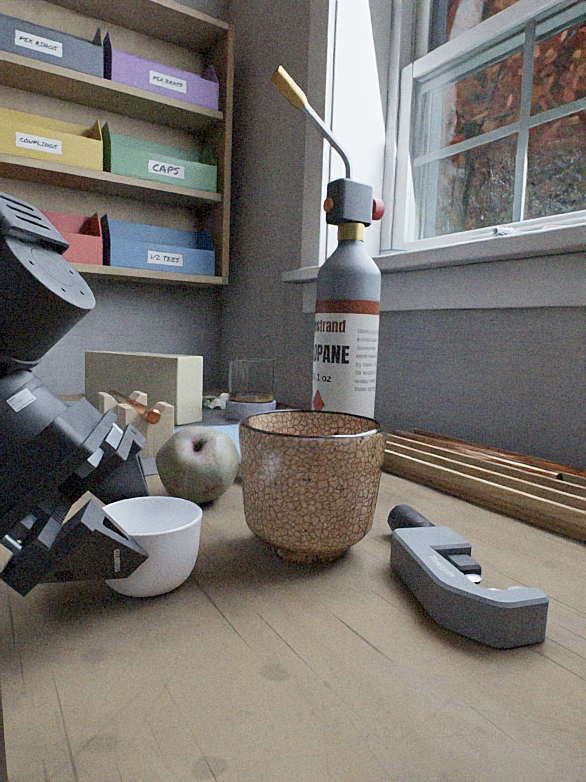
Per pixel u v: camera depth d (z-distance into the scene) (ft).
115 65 3.588
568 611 0.969
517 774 0.594
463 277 2.319
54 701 0.686
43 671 0.745
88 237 3.625
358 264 1.807
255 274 4.144
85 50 3.471
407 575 1.041
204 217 4.463
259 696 0.714
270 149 3.881
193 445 1.458
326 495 1.040
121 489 1.090
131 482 1.094
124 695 0.704
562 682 0.762
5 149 3.285
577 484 1.675
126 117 4.061
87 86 3.566
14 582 0.754
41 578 0.763
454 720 0.680
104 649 0.805
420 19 3.331
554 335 2.003
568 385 1.961
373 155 3.403
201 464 1.406
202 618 0.905
